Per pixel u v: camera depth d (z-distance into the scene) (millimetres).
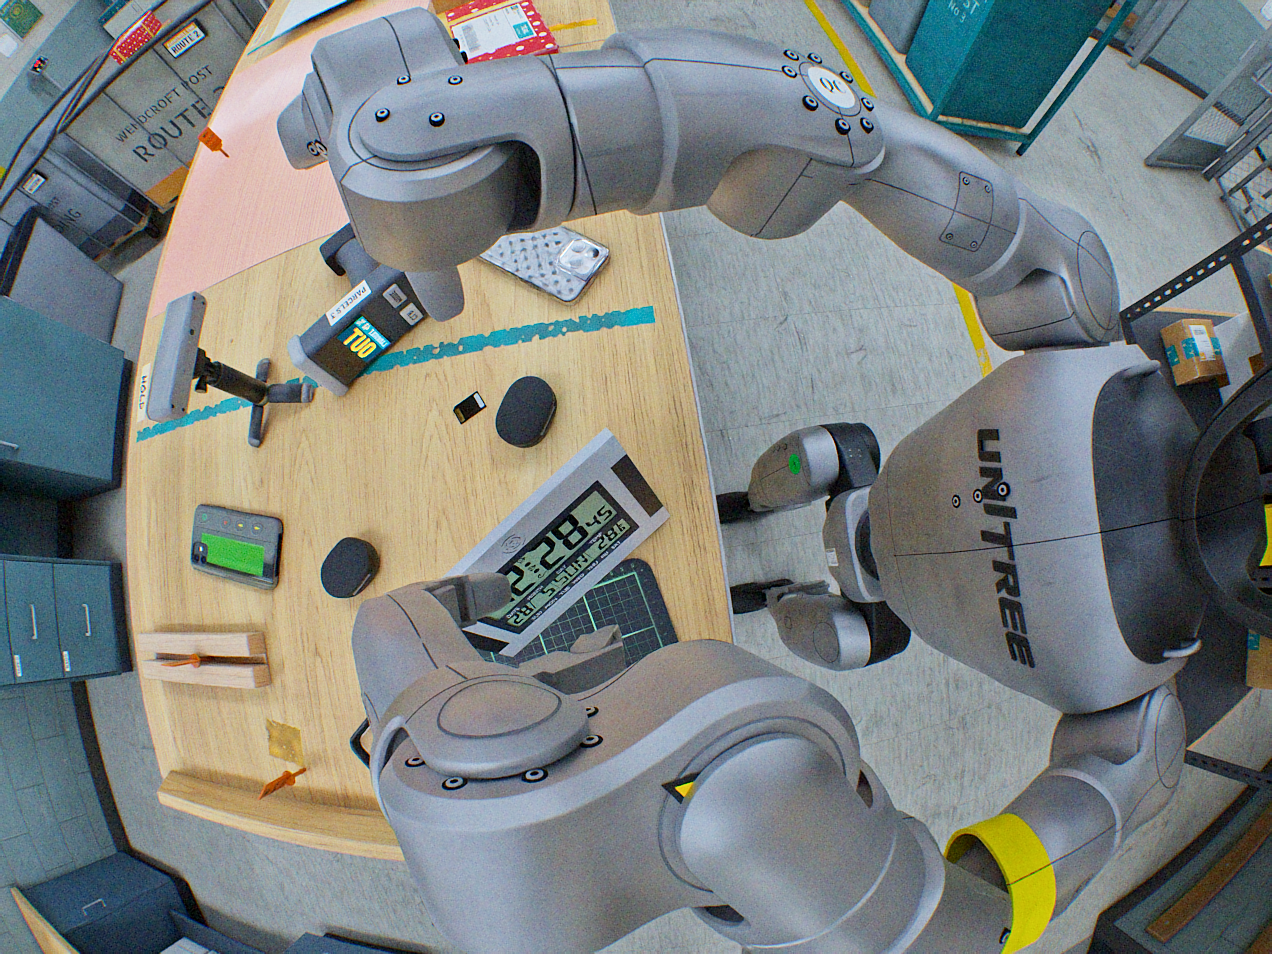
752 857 77
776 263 1390
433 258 139
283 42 630
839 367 1335
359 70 106
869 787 112
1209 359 683
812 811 81
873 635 558
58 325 1055
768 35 1549
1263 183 1341
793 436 639
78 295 1319
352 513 471
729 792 80
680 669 107
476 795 74
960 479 267
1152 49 1242
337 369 453
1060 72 955
